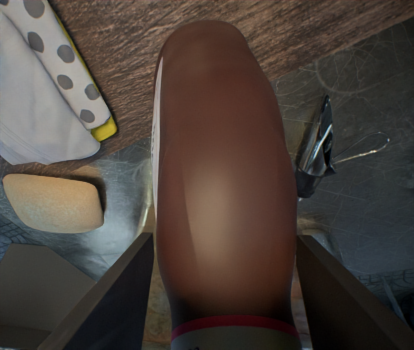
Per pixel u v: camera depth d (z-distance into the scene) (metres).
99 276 0.467
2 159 0.289
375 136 0.224
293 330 0.078
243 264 0.083
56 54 0.183
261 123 0.091
